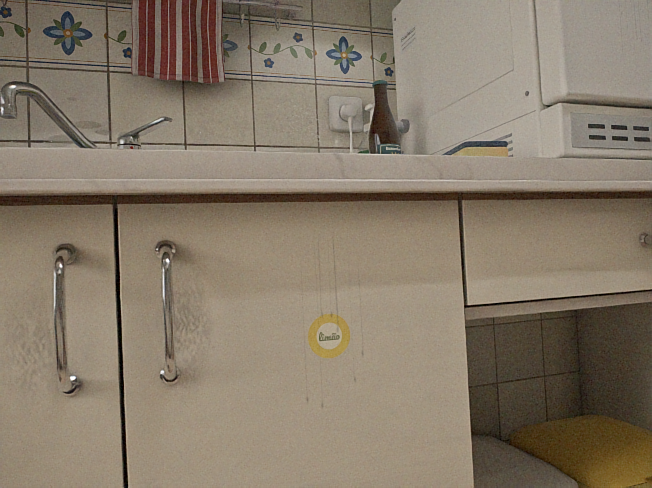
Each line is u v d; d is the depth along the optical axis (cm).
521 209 67.6
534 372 136.4
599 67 71.8
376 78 126.2
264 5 114.1
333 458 57.9
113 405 51.1
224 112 114.1
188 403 53.4
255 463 55.2
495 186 61.5
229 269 55.4
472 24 88.2
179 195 54.0
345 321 59.1
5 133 100.5
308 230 58.4
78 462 49.9
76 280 50.7
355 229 60.1
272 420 56.0
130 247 52.4
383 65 126.9
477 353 131.3
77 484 49.8
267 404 55.9
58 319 45.8
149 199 53.1
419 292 62.3
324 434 57.8
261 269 56.5
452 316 63.6
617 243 72.5
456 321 63.7
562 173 65.0
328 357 58.3
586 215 71.0
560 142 70.9
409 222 62.4
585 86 70.8
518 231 67.3
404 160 58.1
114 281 51.8
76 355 50.3
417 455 61.2
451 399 63.0
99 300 51.2
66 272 50.4
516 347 135.1
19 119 101.4
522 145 77.6
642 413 122.1
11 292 48.8
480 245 65.4
